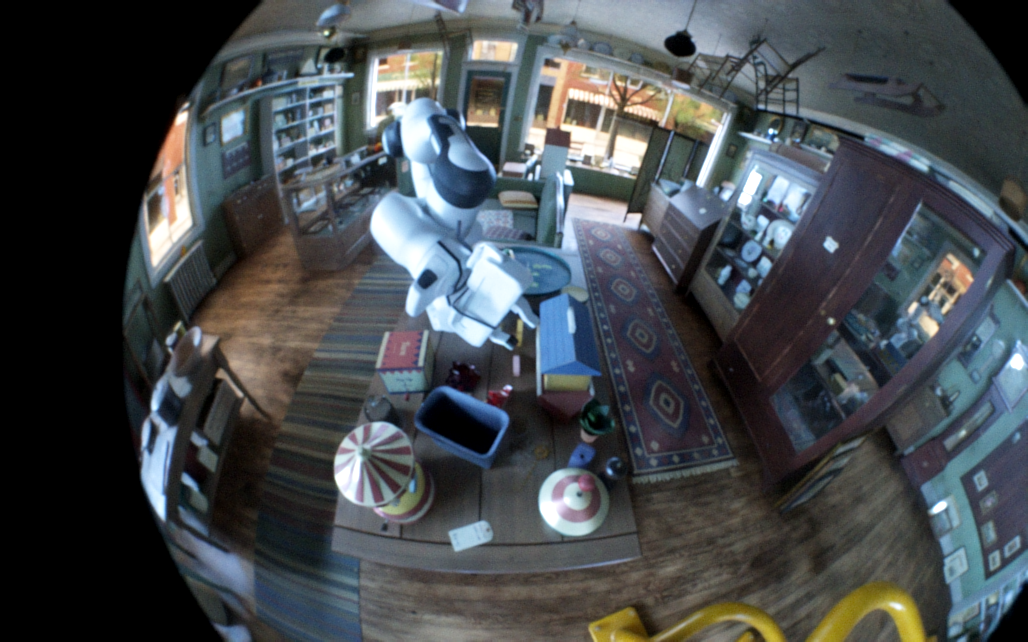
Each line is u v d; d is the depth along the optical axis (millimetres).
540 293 1193
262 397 1012
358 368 1456
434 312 968
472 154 341
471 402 637
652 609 991
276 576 442
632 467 1536
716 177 5697
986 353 1236
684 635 660
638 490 1447
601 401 903
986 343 1230
